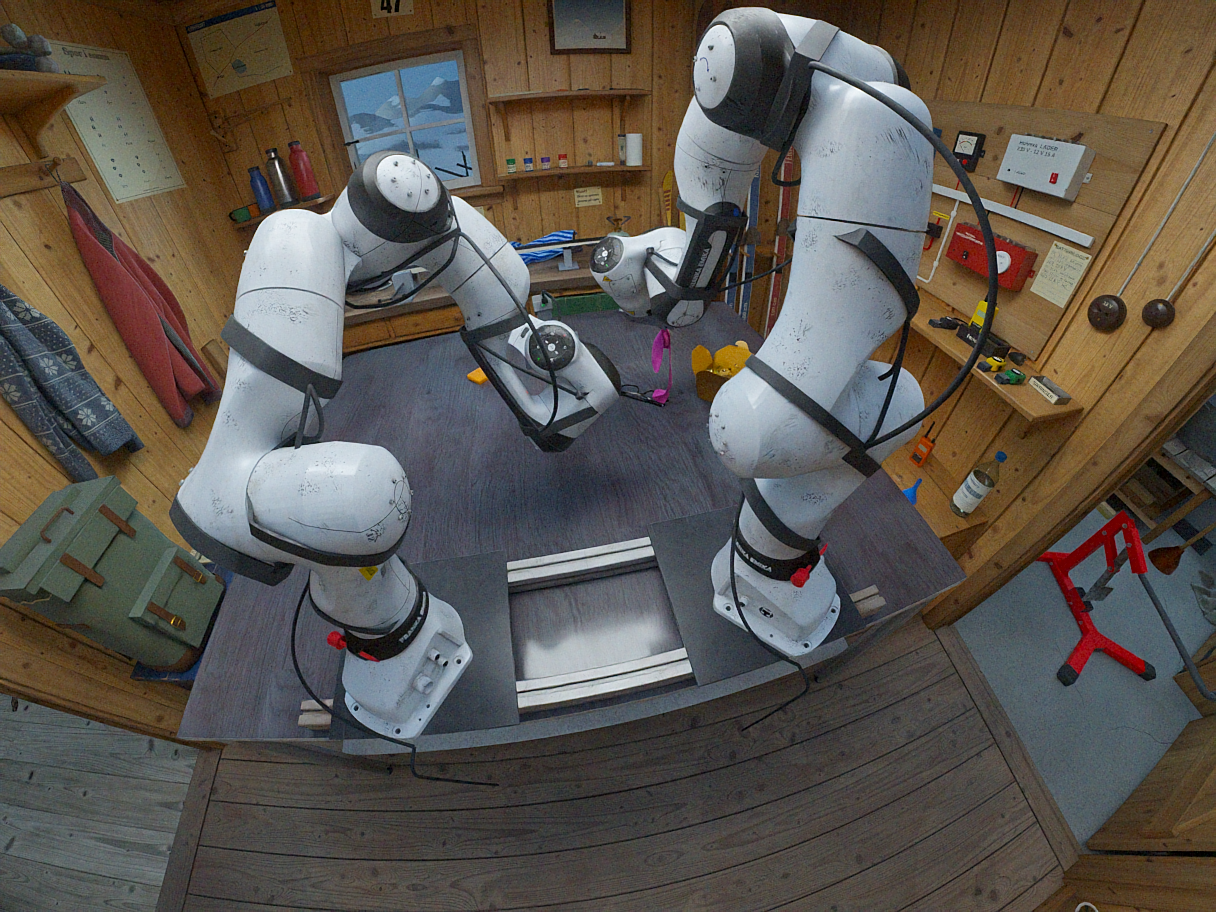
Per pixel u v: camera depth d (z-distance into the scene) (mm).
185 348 939
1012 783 806
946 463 1146
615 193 1692
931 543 691
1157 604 828
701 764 1001
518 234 1747
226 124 1028
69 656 531
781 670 997
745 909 702
